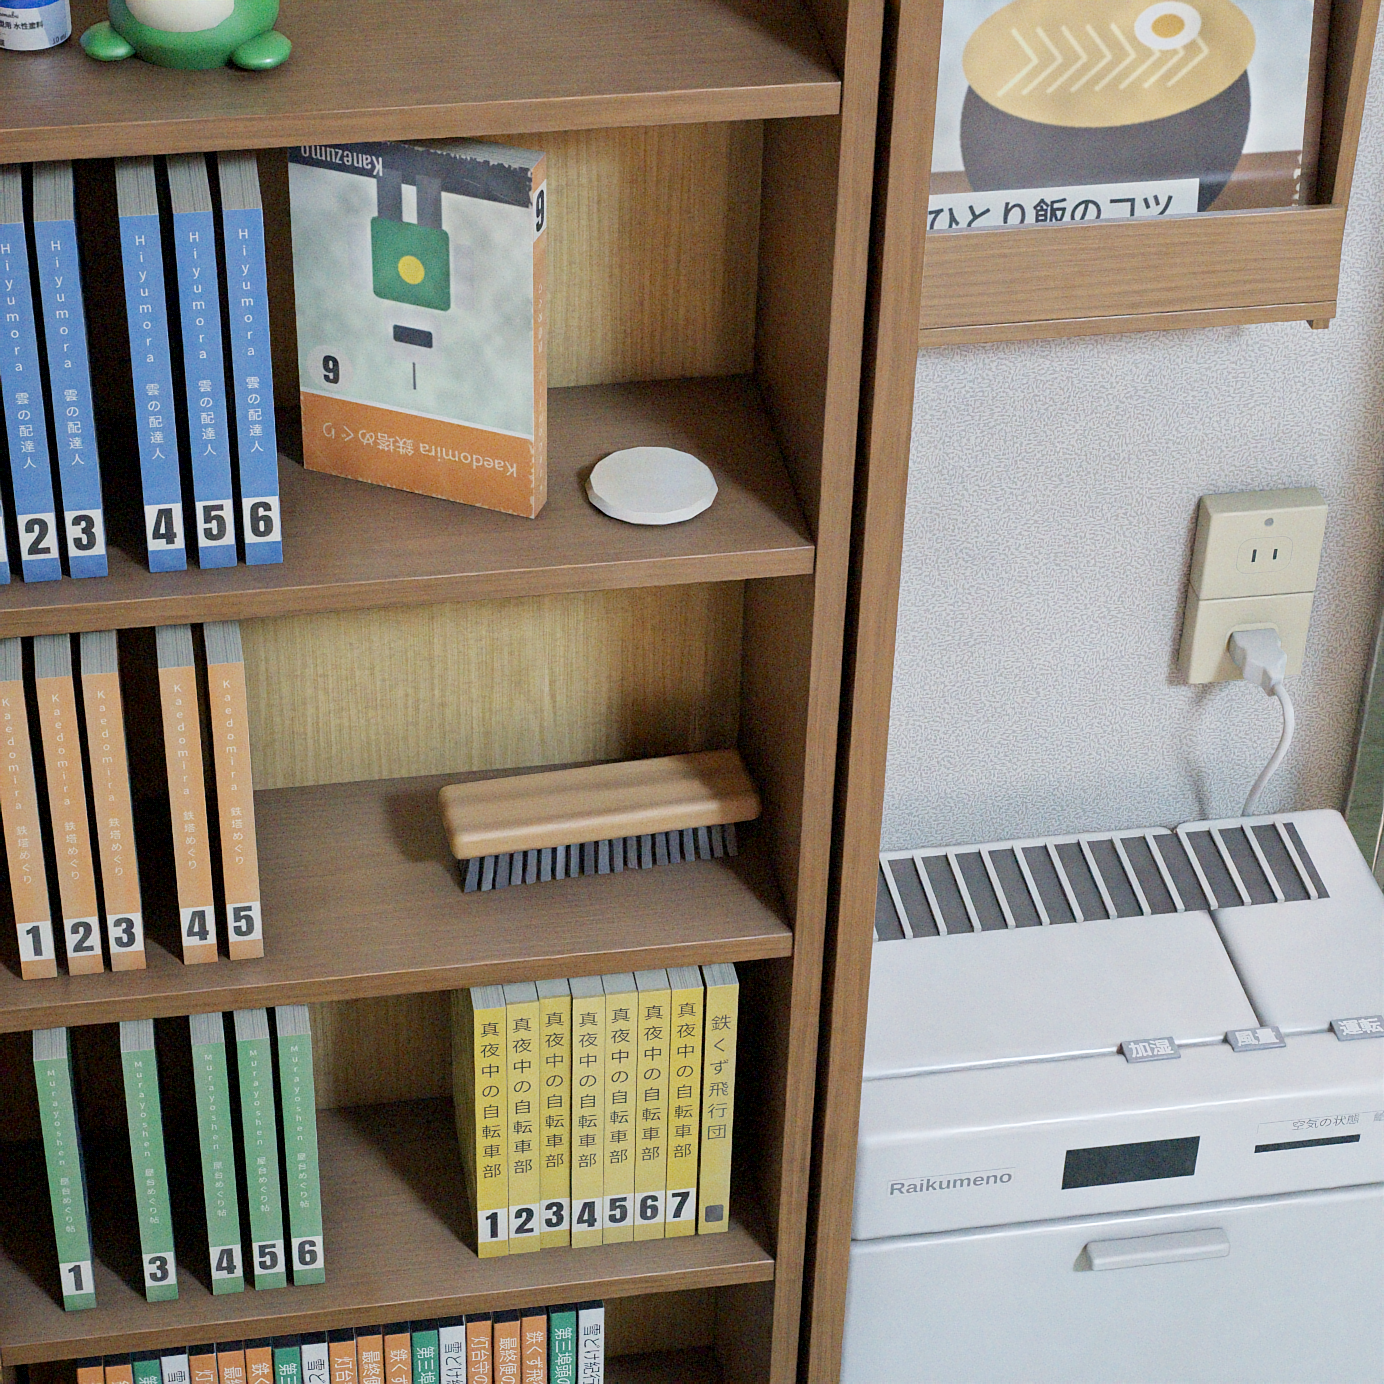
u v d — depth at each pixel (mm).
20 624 1428
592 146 1506
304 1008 1635
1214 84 1690
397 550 1465
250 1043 1618
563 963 1597
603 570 1464
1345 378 1879
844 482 1456
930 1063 1821
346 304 1455
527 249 1406
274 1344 1738
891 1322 1858
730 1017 1670
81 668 1476
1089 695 1985
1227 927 1917
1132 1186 1826
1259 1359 1932
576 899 1627
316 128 1313
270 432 1415
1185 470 1898
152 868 1638
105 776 1508
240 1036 1618
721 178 1527
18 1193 1771
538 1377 1786
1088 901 1929
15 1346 1687
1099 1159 1808
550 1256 1744
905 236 1377
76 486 1414
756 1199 1781
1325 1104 1814
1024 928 1909
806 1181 1712
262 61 1326
